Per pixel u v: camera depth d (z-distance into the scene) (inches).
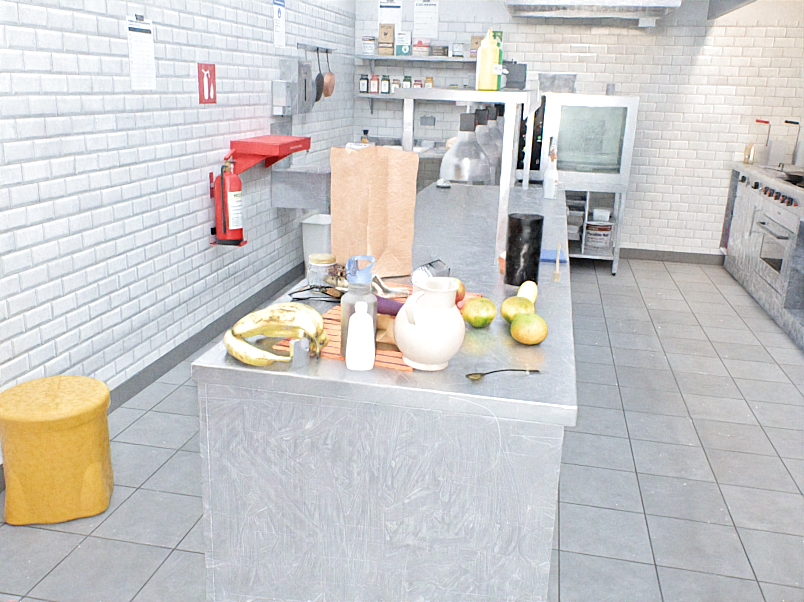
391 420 55.55
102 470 99.93
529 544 56.08
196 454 115.94
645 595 87.56
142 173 132.35
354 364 57.20
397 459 56.35
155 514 99.91
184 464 112.86
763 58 236.05
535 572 56.64
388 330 60.54
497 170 261.98
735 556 95.63
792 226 181.21
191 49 145.88
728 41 236.67
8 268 101.62
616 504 106.33
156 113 135.22
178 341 151.24
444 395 54.03
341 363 58.65
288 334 63.02
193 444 119.03
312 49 215.45
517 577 57.07
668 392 146.52
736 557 95.44
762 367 161.90
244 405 57.74
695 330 185.29
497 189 160.40
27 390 99.21
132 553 91.74
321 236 210.96
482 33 250.55
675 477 114.41
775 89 237.76
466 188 160.24
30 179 104.31
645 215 256.17
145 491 105.29
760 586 90.08
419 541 57.95
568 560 93.36
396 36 256.32
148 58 130.96
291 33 198.41
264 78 182.98
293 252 215.57
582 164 239.88
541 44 247.80
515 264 81.59
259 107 181.49
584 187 230.98
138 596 84.32
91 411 95.66
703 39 237.90
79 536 94.76
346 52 250.45
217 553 62.20
